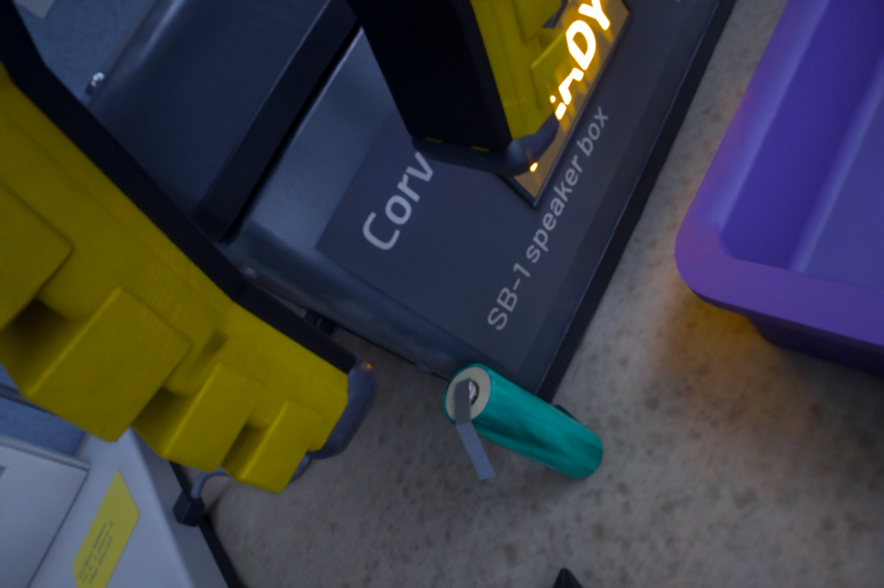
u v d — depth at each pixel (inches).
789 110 4.60
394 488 7.85
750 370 5.30
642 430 5.81
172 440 2.08
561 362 6.54
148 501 10.32
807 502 4.47
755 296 3.97
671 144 7.18
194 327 2.03
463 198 5.26
